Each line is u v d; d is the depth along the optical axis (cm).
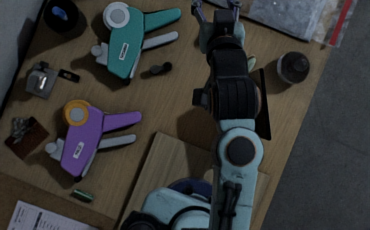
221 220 42.9
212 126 106.5
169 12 102.2
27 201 104.6
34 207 104.6
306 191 195.3
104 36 104.9
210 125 106.5
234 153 42.5
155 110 105.8
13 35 96.9
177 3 105.5
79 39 104.7
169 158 104.5
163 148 104.4
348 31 194.5
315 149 195.1
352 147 195.8
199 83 106.2
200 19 55.4
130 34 101.4
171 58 105.7
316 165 195.3
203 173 104.9
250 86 44.3
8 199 104.4
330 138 195.3
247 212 43.7
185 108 106.2
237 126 43.9
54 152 101.5
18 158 104.7
